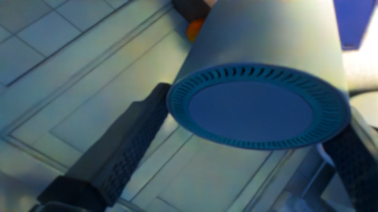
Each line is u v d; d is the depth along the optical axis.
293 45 0.081
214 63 0.084
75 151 0.457
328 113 0.093
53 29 0.433
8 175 0.397
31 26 0.418
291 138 0.124
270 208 0.652
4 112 0.395
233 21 0.103
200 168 0.581
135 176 0.505
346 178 0.090
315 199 0.730
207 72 0.090
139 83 0.518
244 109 0.107
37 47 0.422
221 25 0.107
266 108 0.101
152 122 0.108
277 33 0.086
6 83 0.402
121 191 0.085
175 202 0.552
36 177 0.413
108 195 0.074
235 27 0.097
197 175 0.577
